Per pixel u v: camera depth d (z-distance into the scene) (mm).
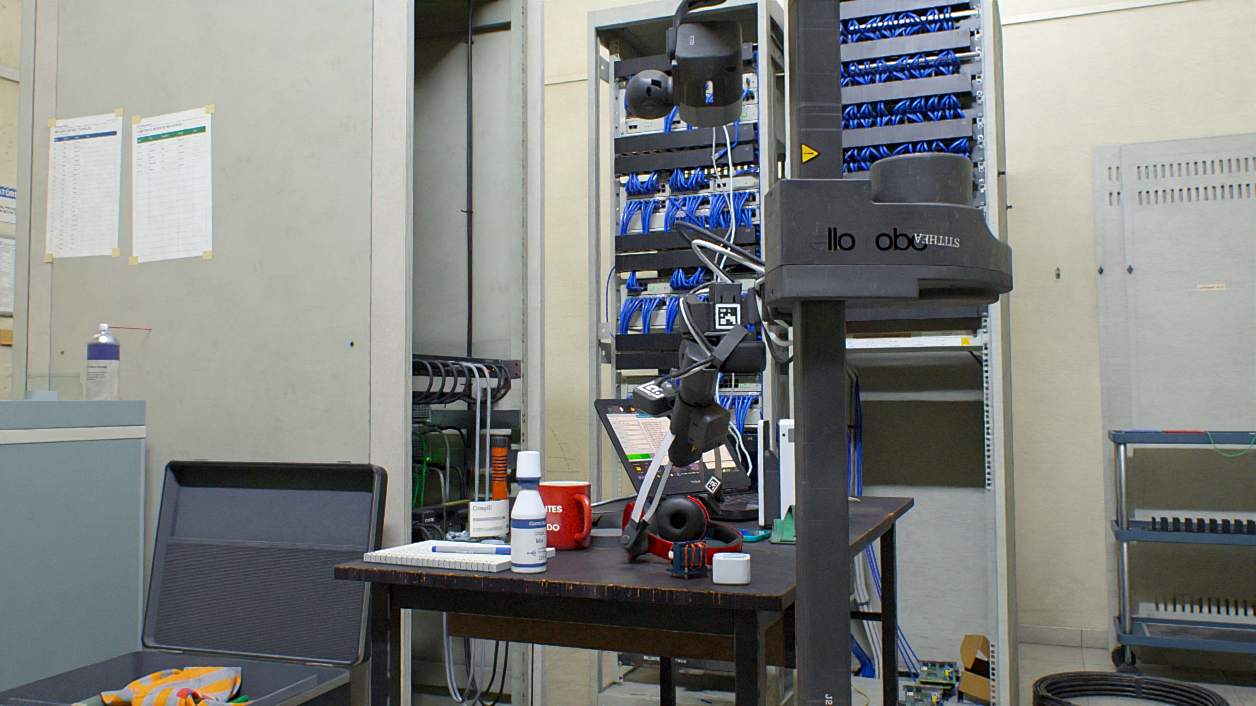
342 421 1920
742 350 1272
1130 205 3986
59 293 2211
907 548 3371
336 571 1370
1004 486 2641
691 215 3049
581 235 4912
